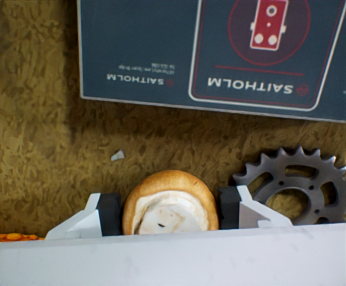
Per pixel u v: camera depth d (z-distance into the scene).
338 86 0.128
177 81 0.128
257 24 0.119
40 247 0.119
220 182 0.182
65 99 0.162
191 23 0.119
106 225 0.161
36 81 0.158
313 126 0.166
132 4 0.116
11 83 0.159
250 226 0.154
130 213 0.159
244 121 0.166
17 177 0.182
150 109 0.163
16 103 0.163
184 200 0.161
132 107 0.163
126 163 0.177
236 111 0.134
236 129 0.168
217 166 0.177
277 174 0.174
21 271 0.109
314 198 0.180
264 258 0.109
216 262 0.109
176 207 0.147
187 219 0.148
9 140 0.172
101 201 0.163
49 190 0.185
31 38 0.149
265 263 0.107
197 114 0.164
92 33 0.121
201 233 0.123
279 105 0.132
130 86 0.129
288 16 0.117
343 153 0.173
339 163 0.175
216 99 0.131
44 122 0.167
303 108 0.132
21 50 0.152
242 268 0.106
